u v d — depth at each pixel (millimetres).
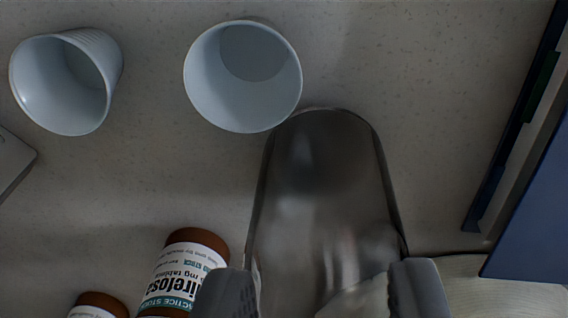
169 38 184
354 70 187
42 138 218
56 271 278
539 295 223
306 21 177
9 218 253
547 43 170
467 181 215
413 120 198
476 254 238
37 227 256
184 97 200
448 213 228
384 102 194
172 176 226
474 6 168
